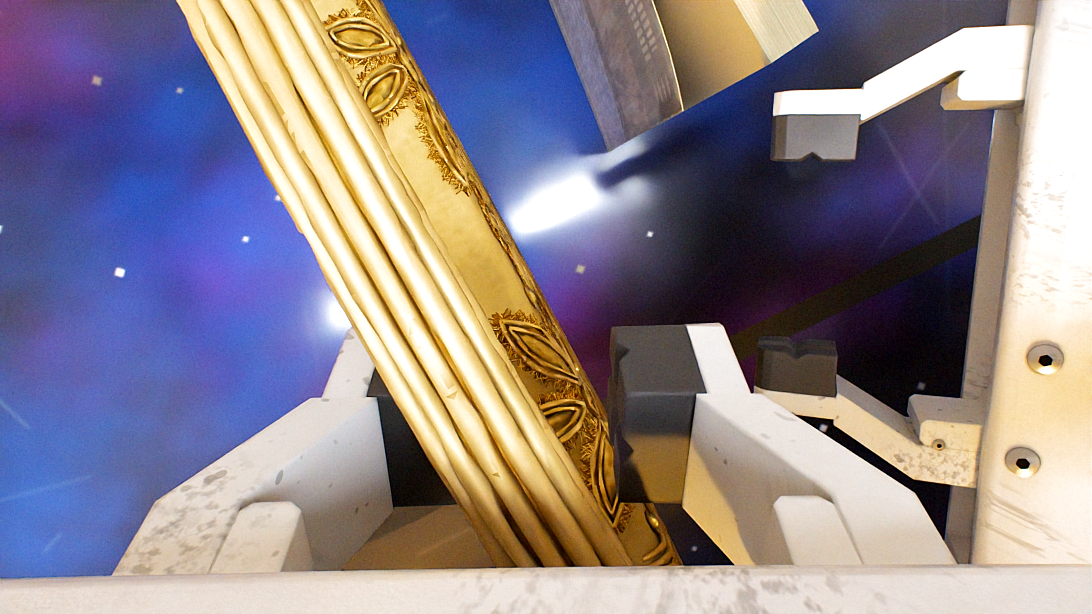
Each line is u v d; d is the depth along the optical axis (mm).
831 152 160
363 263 68
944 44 149
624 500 95
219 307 354
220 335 356
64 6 334
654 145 354
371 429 85
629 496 94
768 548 71
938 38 354
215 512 68
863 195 362
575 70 348
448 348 69
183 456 363
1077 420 145
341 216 66
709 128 354
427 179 157
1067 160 139
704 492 89
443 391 69
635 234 359
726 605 51
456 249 156
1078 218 140
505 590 53
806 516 68
